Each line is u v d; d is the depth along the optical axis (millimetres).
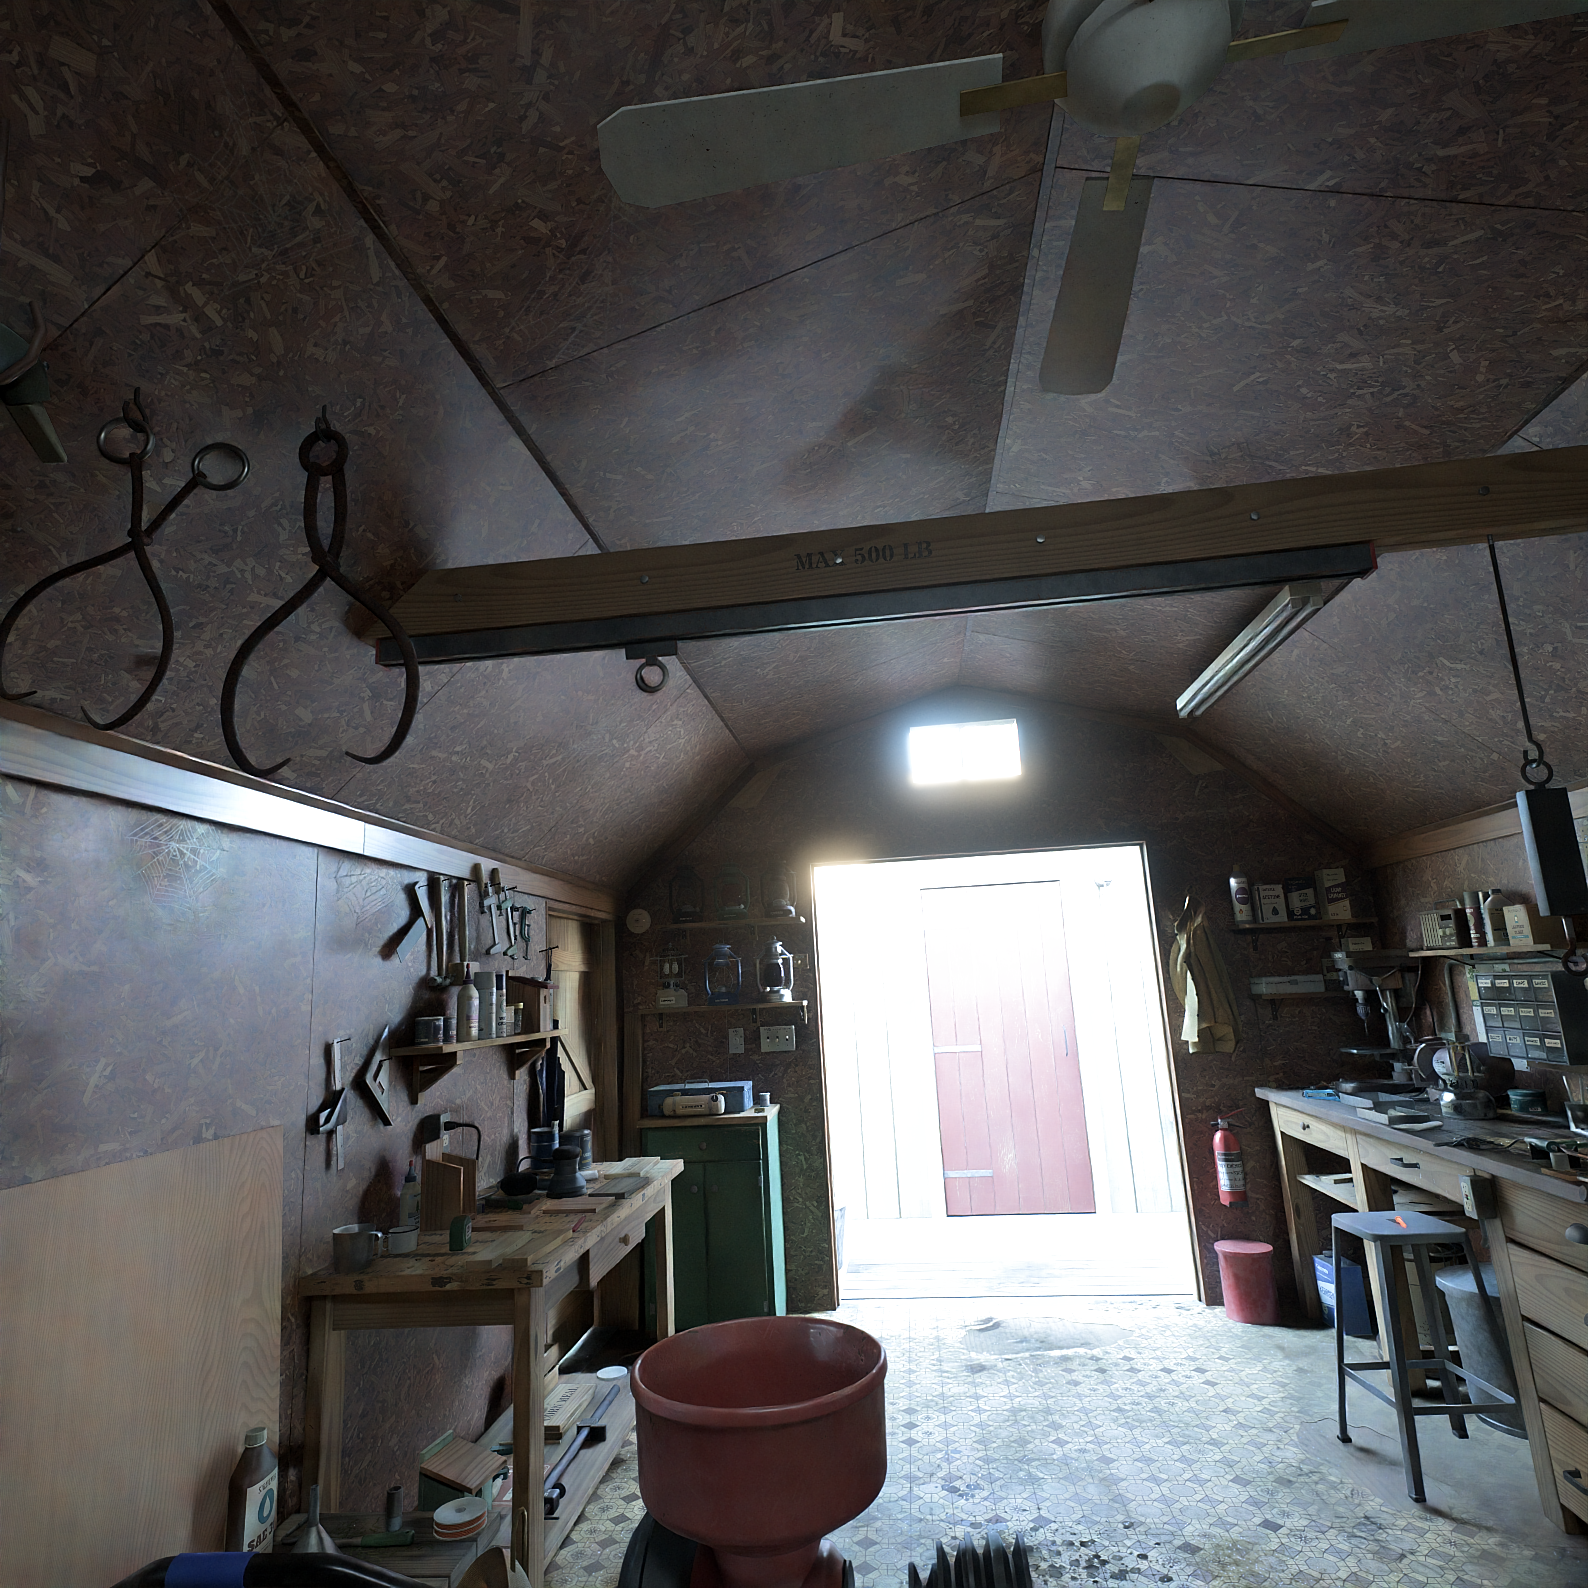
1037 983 6358
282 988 2250
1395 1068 4117
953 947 6461
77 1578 1602
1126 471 2758
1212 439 2529
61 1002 1674
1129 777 4798
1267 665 3820
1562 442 2203
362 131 1354
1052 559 1954
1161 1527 2662
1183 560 1930
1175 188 1826
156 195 1250
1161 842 4724
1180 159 1766
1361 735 3782
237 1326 2000
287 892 2292
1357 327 2057
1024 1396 3505
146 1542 1736
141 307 1327
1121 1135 6134
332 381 1618
